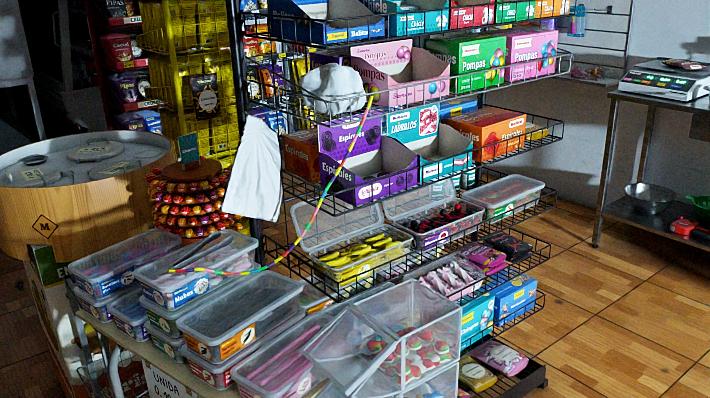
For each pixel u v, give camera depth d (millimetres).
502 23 1471
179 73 2393
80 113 4246
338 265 1477
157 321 1287
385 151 1527
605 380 2204
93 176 1803
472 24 1409
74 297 1646
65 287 1776
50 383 2278
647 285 2818
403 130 1564
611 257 3089
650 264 3005
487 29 1941
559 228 3432
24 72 4197
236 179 1328
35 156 2039
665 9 3008
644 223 2949
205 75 2382
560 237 3324
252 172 1344
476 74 1500
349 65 1457
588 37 3375
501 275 2026
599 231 3153
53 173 1840
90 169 1871
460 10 1383
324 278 1422
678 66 2766
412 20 1299
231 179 1322
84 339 1805
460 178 2026
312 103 1313
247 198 1353
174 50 2315
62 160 2021
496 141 1623
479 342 2383
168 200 1596
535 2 1546
